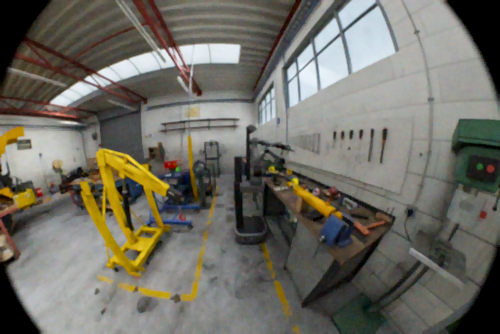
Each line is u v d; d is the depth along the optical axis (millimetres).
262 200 1912
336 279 589
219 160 5474
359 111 725
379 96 503
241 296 751
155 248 1173
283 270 1020
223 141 5289
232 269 1060
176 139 4841
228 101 4842
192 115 4706
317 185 1301
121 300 404
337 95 925
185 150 5056
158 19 850
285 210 1835
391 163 503
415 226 300
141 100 3688
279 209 1997
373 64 442
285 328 443
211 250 1325
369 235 440
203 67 2968
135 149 4433
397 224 431
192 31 1468
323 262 494
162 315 448
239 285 867
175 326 397
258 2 920
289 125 2130
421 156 293
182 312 526
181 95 4345
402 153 415
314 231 594
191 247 1331
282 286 831
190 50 2322
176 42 1663
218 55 2726
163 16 880
